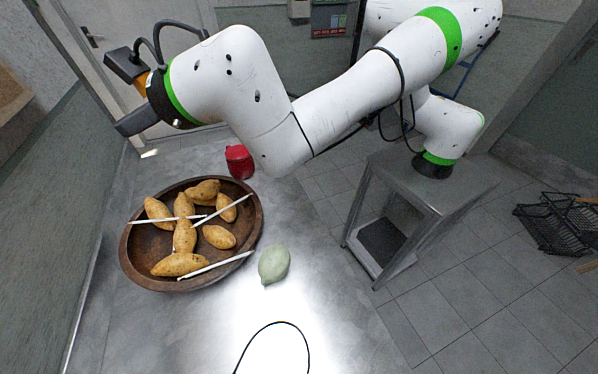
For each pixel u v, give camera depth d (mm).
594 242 1389
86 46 1725
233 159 662
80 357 356
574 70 1609
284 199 677
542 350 1104
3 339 278
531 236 1559
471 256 1466
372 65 348
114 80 1953
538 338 1140
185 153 843
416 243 832
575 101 1647
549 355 1089
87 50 1735
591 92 1566
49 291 353
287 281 499
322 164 2152
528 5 1473
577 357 1084
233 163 673
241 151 680
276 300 470
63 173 455
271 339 420
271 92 276
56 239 394
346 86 346
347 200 1817
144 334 425
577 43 1556
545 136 1855
